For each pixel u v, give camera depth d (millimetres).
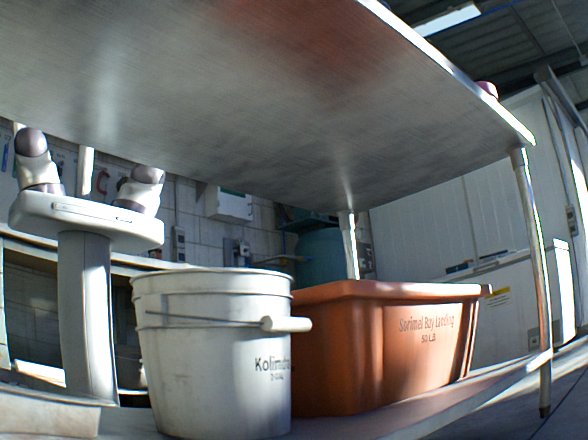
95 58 837
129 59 850
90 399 421
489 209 4170
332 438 496
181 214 3397
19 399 355
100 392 1141
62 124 1029
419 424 520
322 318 788
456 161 1386
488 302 3187
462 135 1234
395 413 652
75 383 1131
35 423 356
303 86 973
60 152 2859
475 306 1106
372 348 778
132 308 2641
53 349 2263
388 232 4830
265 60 888
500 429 996
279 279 657
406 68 944
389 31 840
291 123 1101
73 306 1252
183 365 556
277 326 583
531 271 3039
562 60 4718
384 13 823
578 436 692
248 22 794
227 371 555
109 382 1187
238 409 534
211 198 3564
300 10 778
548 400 952
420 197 4712
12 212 1321
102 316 1284
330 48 872
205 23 787
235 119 1066
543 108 4053
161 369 566
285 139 1167
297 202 1564
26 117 990
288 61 897
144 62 862
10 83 872
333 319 768
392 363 810
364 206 1660
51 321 2350
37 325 2265
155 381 568
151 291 613
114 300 2735
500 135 1259
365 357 767
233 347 571
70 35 774
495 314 3109
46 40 777
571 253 3459
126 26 773
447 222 4423
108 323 1298
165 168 1265
